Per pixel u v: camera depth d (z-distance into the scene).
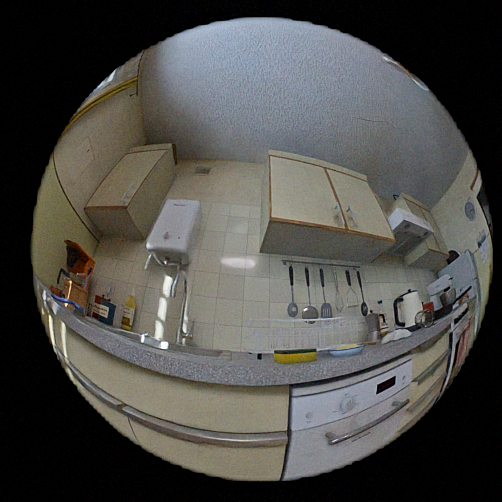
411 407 0.218
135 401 0.202
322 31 0.317
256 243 1.161
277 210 0.899
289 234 0.952
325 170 1.228
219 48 0.593
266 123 1.281
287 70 0.817
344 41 0.370
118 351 0.233
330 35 0.347
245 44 0.580
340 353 0.368
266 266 1.088
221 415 0.243
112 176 0.868
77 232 0.662
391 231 1.021
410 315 0.616
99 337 0.230
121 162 0.959
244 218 1.252
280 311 0.956
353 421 0.236
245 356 0.528
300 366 0.296
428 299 1.174
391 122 1.021
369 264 1.243
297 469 0.130
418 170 1.395
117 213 0.772
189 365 0.264
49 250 0.371
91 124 0.449
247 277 1.030
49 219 0.346
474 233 0.918
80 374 0.148
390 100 0.811
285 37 0.495
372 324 0.835
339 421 0.241
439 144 0.924
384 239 0.958
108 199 0.761
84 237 0.745
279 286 1.034
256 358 0.471
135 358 0.239
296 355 0.350
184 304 0.814
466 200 1.031
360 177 1.313
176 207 0.973
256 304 0.956
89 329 0.228
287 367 0.293
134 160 0.981
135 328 0.739
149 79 0.696
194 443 0.177
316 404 0.268
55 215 0.405
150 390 0.235
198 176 1.435
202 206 1.249
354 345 0.392
